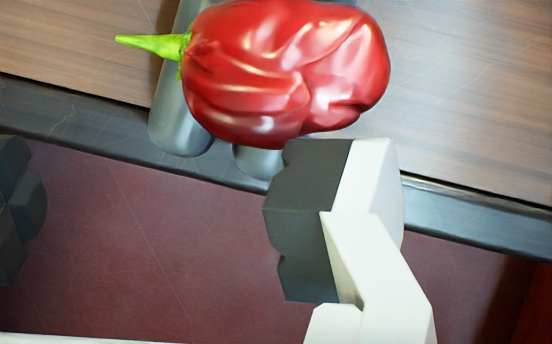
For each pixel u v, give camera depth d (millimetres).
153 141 346
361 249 153
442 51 360
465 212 379
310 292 172
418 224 381
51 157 695
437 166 374
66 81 365
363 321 143
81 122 370
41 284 727
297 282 171
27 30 360
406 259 717
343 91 303
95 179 700
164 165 375
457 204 378
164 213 708
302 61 298
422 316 142
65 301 731
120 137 372
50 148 693
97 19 358
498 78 363
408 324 141
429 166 374
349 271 150
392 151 172
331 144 171
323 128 310
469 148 372
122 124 370
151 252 717
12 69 364
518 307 728
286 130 305
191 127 339
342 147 170
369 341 140
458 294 725
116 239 715
